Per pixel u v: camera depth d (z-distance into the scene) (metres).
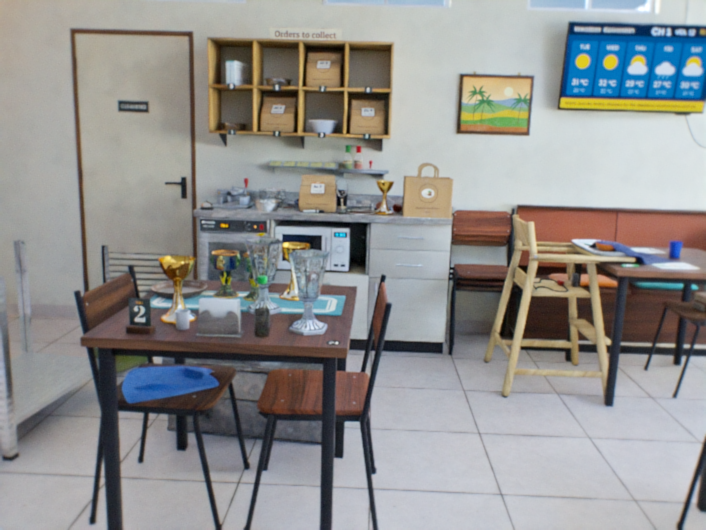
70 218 4.464
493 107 4.207
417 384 3.511
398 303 3.913
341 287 2.563
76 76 4.271
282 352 1.823
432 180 3.755
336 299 2.358
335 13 4.145
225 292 2.334
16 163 4.401
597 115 4.215
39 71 4.277
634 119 4.212
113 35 4.216
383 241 3.842
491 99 4.197
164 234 4.464
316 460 2.645
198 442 2.079
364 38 4.169
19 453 2.629
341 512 2.280
